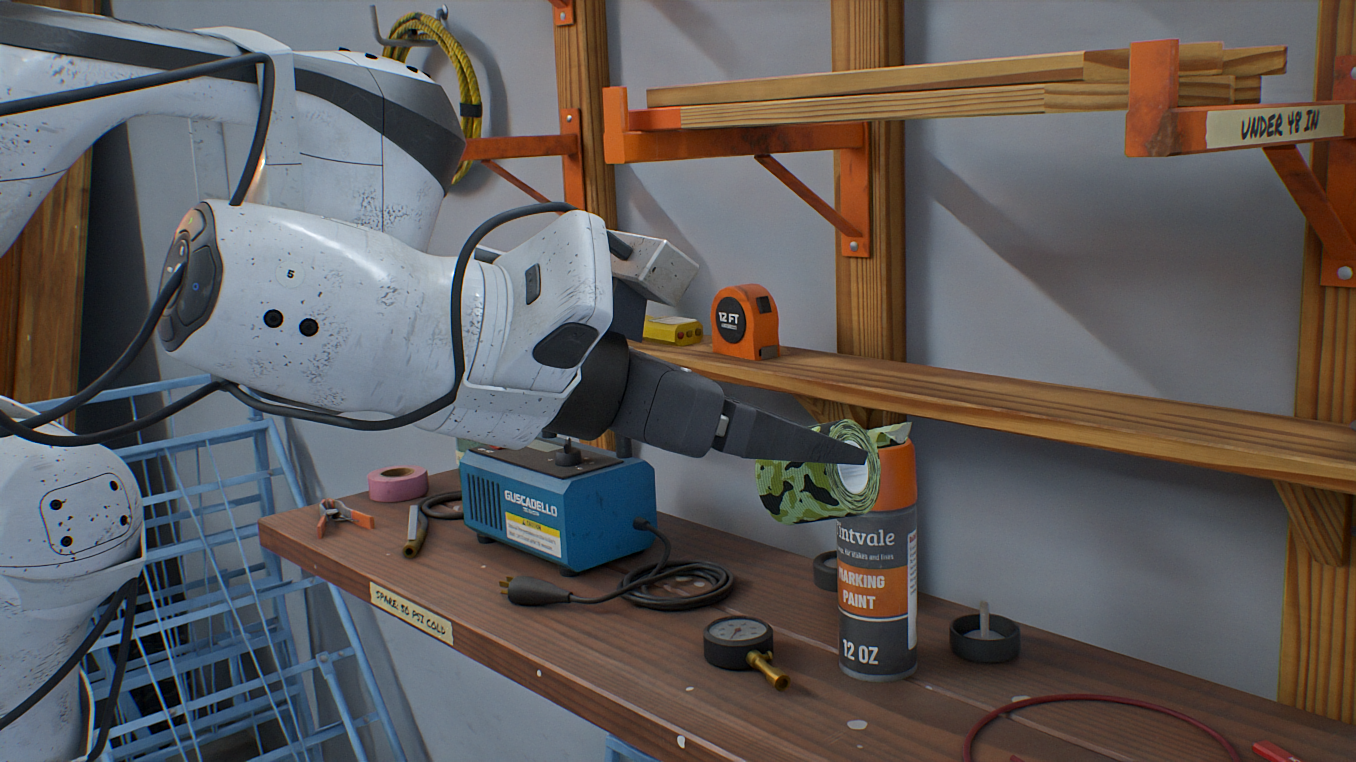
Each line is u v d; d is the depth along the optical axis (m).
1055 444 1.103
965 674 1.014
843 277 1.207
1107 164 1.020
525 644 1.113
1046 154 1.061
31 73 0.472
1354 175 0.840
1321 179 0.861
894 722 0.939
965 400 0.997
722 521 1.464
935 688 0.995
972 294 1.142
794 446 0.626
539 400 0.568
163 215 2.700
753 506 1.418
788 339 1.331
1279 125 0.719
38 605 0.604
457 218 1.793
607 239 0.571
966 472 1.182
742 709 0.971
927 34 1.131
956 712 0.950
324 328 0.527
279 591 2.157
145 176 2.743
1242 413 0.916
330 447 2.255
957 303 1.157
